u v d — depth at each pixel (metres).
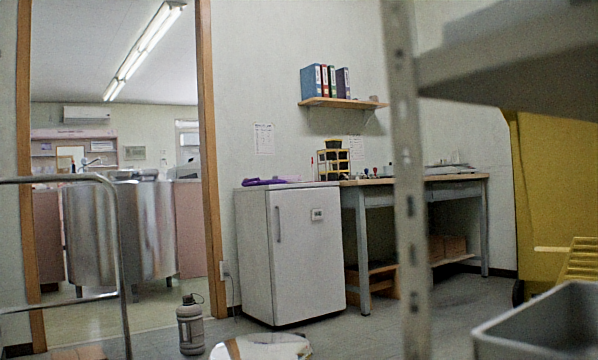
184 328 2.416
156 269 3.121
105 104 7.317
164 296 3.225
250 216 2.450
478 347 0.455
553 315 0.579
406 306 0.441
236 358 0.952
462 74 0.372
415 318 0.430
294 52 2.956
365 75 3.313
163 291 3.399
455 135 3.424
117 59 5.055
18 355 1.952
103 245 2.932
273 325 2.293
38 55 4.555
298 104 2.937
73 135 6.777
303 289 2.345
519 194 2.172
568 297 0.615
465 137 3.343
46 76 5.386
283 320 2.268
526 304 0.541
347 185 2.497
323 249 2.429
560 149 2.012
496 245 3.148
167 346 2.121
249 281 2.507
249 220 2.463
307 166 2.979
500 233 3.116
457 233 3.454
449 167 3.091
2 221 1.956
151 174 3.152
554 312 0.582
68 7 3.471
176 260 3.392
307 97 2.895
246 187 2.470
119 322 2.559
